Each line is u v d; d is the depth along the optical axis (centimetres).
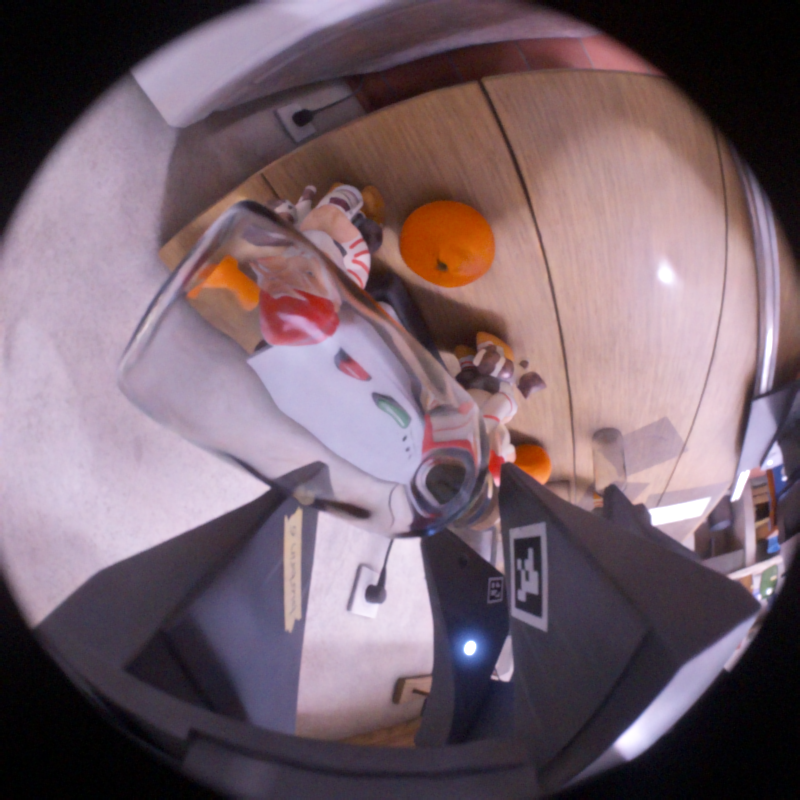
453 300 28.1
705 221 14.9
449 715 11.4
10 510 13.6
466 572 14.0
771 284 13.3
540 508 6.6
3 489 13.3
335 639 49.0
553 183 18.0
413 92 72.4
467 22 22.2
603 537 5.1
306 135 51.5
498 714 11.4
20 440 16.0
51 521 17.8
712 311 20.4
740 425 29.2
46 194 14.9
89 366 23.5
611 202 17.6
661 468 40.8
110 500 24.2
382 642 60.4
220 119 34.7
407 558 72.7
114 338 26.0
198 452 34.4
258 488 41.4
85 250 21.7
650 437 36.0
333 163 20.1
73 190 18.1
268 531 6.3
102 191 21.8
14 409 15.5
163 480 30.0
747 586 135.5
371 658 56.5
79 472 21.7
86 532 21.1
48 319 18.9
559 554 5.6
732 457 34.6
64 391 20.9
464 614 13.3
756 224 11.4
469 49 56.0
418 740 11.4
